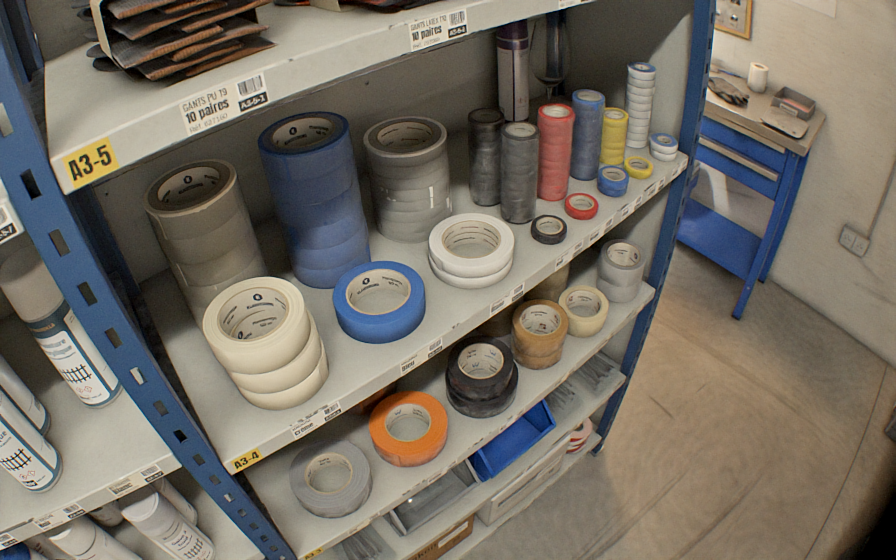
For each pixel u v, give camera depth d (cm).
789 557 103.5
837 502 109.8
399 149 73.0
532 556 135.2
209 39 37.6
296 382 57.8
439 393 100.3
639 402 171.8
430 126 77.4
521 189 76.8
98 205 69.6
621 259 114.2
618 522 137.2
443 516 110.4
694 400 165.9
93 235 74.0
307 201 66.2
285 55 38.7
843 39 126.7
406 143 81.5
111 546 55.9
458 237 78.2
